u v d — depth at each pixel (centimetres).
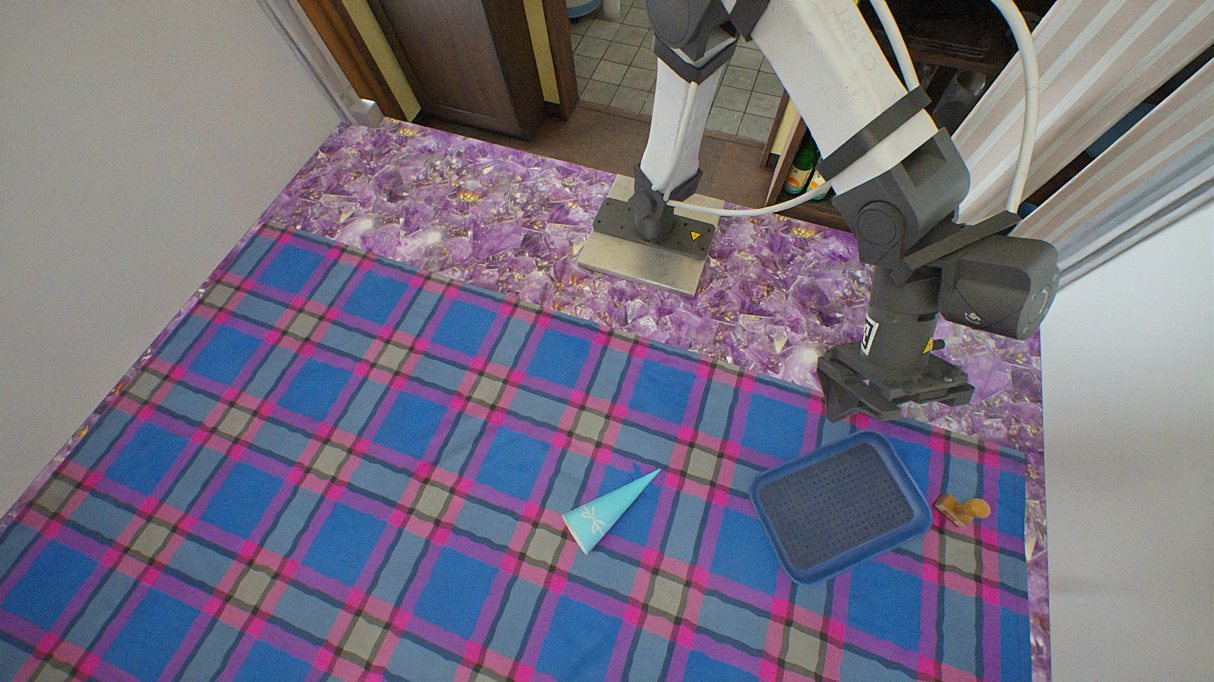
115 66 56.0
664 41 39.0
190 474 60.1
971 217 145.0
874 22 113.5
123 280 63.1
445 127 201.1
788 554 53.9
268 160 77.0
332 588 54.0
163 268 67.2
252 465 60.4
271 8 69.3
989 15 111.3
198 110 65.5
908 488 56.4
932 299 36.9
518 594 53.3
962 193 33.3
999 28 114.9
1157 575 42.0
